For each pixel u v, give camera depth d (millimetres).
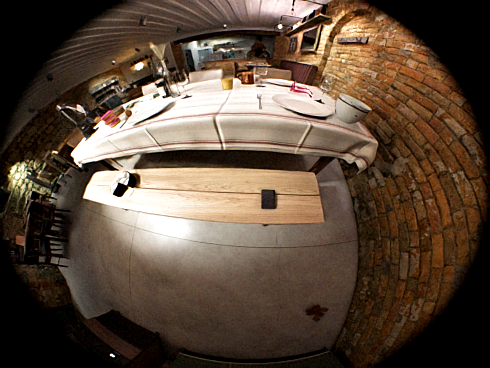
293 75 1737
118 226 857
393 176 500
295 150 476
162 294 588
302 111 368
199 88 583
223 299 610
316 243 799
